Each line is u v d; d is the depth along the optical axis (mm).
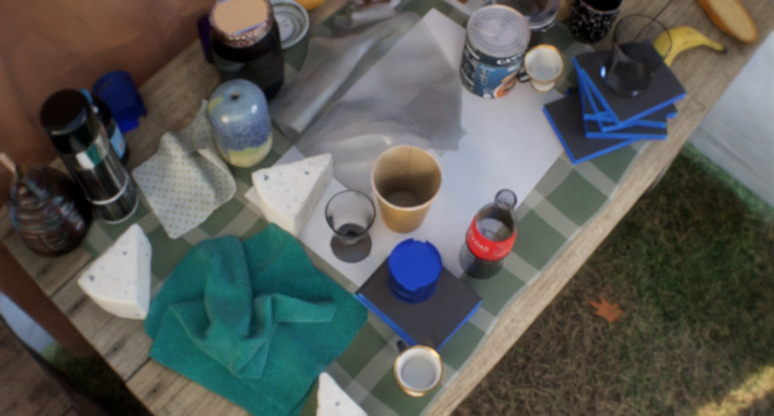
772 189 1963
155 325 1070
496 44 1150
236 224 1140
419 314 1059
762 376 1848
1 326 992
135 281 1029
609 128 1176
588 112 1162
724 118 1918
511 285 1123
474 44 1143
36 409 953
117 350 1060
